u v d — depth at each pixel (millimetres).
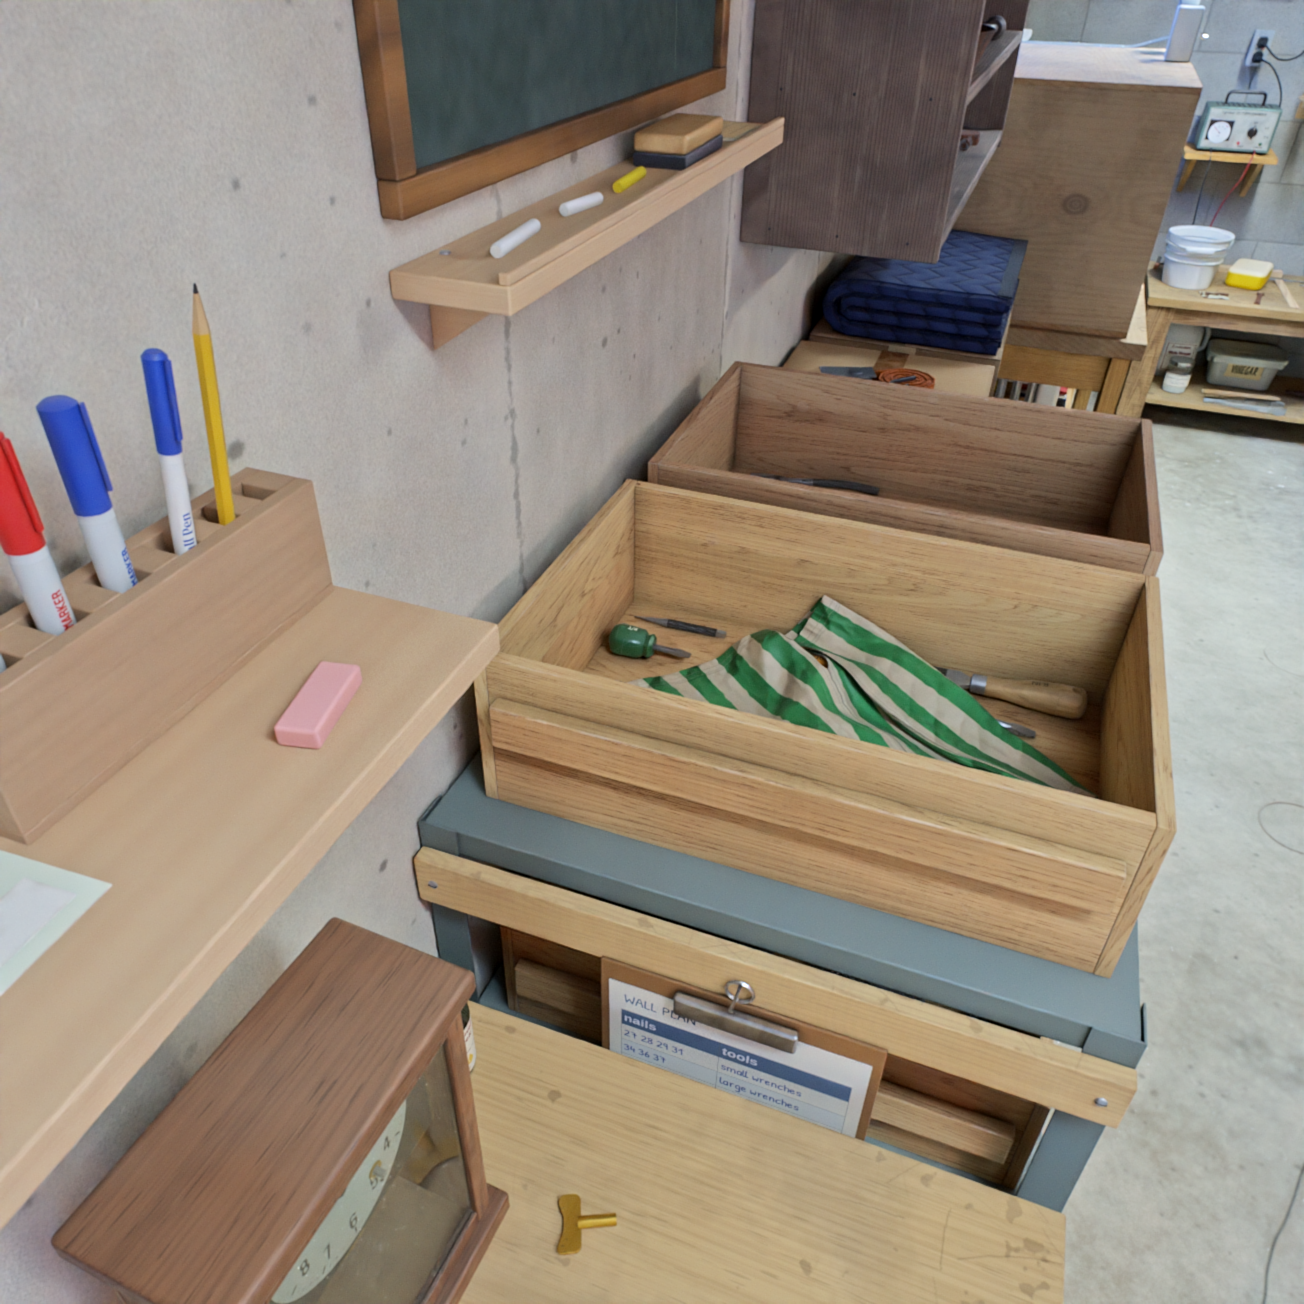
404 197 606
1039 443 1212
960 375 1687
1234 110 3584
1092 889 663
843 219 1287
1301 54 3544
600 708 751
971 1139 854
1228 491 3541
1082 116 1971
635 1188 713
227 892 375
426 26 607
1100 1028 689
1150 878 660
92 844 393
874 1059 755
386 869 805
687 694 942
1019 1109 834
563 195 812
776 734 705
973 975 721
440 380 720
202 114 474
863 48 1179
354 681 468
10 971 345
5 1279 521
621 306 1010
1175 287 3798
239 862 387
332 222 575
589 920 793
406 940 867
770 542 986
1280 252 3933
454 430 753
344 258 591
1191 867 2115
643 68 919
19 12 385
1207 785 2320
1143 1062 1750
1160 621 825
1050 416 1191
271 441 566
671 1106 762
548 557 975
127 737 426
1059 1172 784
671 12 951
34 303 415
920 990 731
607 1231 690
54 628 398
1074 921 703
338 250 585
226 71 482
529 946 956
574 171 847
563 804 826
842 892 768
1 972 345
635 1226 693
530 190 783
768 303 1579
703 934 775
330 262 581
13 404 416
